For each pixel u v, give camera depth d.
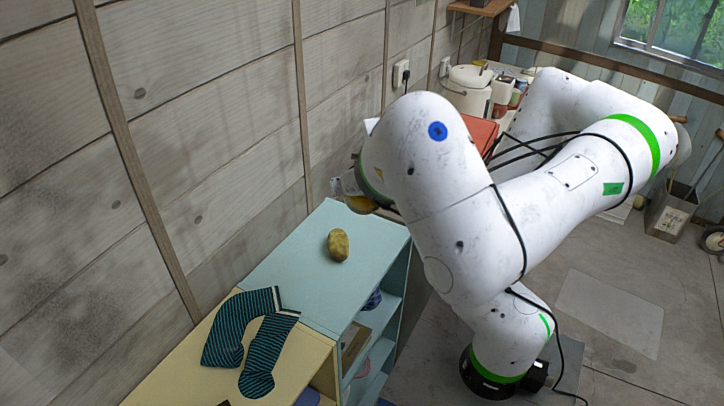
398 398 0.797
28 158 0.430
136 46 0.521
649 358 1.656
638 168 0.480
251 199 0.899
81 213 0.529
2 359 0.453
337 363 0.885
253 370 0.753
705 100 2.007
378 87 1.293
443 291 0.399
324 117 1.061
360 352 1.113
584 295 1.985
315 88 0.976
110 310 0.627
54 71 0.425
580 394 1.550
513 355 0.683
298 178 1.049
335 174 1.230
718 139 2.071
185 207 0.723
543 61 2.470
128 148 0.567
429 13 1.471
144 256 0.667
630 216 2.503
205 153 0.725
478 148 1.123
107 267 0.599
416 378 0.833
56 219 0.493
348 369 1.061
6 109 0.384
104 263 0.592
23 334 0.479
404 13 1.276
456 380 0.827
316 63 0.942
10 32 0.357
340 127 1.158
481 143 1.145
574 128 0.635
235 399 0.716
